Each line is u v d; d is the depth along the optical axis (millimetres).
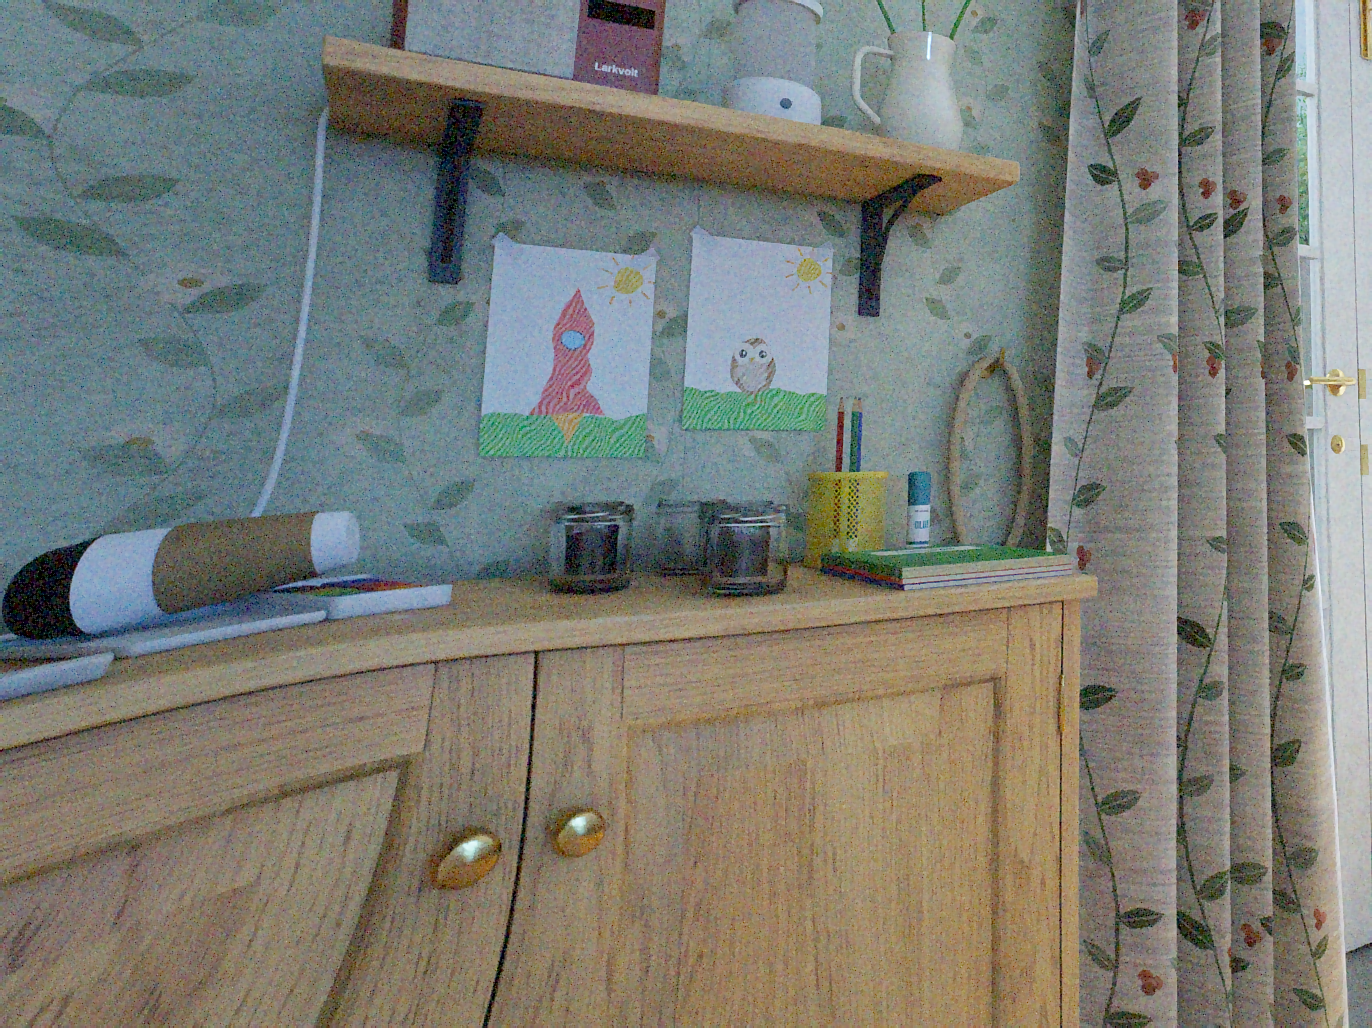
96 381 874
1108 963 1232
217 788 633
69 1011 619
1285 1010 1398
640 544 1081
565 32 947
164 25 917
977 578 944
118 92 900
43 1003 616
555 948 708
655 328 1113
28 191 875
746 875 787
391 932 665
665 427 1109
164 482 883
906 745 878
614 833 735
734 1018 770
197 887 633
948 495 1275
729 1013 768
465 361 1000
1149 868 1231
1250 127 1470
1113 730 1272
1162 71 1372
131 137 898
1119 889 1239
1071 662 982
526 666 714
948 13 1372
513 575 1005
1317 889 1388
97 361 875
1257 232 1446
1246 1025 1327
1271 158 1532
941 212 1323
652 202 1125
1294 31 1530
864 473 1115
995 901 913
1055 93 1461
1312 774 1405
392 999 666
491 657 702
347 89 859
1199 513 1361
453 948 680
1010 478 1353
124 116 899
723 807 783
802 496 1190
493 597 839
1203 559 1349
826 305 1229
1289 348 1476
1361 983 1808
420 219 989
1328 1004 1378
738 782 792
